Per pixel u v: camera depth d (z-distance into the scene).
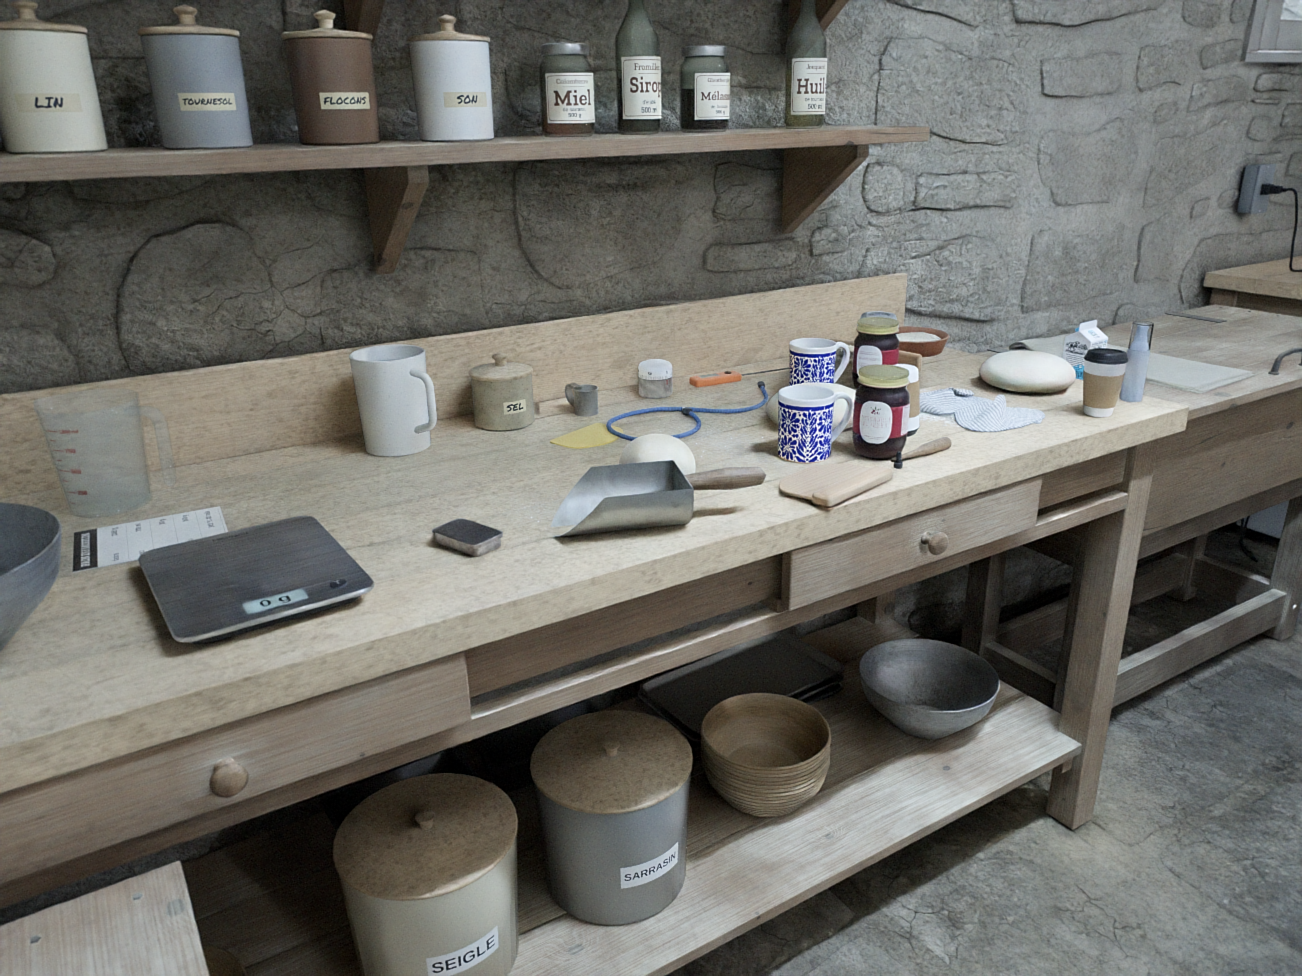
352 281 1.562
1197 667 2.547
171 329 1.442
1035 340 2.285
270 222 1.479
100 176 1.127
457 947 1.327
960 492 1.423
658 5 1.705
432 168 1.580
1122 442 1.608
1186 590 2.857
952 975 1.669
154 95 1.229
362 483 1.400
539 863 1.641
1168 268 2.742
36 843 0.878
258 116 1.431
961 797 1.779
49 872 0.917
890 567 1.396
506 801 1.442
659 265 1.865
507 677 1.146
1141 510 1.760
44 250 1.333
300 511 1.306
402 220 1.433
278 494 1.366
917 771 1.849
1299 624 2.747
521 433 1.602
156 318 1.430
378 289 1.589
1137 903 1.808
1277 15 3.098
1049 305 2.512
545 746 1.563
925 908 1.803
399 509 1.308
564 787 1.468
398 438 1.491
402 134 1.537
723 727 1.835
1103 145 2.435
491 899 1.342
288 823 1.786
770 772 1.653
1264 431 2.115
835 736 1.955
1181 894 1.831
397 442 1.493
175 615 0.996
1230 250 2.876
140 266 1.398
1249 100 2.717
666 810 1.463
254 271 1.482
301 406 1.543
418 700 1.044
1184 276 2.791
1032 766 1.859
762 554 1.246
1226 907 1.798
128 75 1.325
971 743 1.927
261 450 1.531
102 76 1.310
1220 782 2.121
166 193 1.393
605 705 2.123
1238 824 1.998
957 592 2.676
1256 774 2.147
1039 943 1.726
